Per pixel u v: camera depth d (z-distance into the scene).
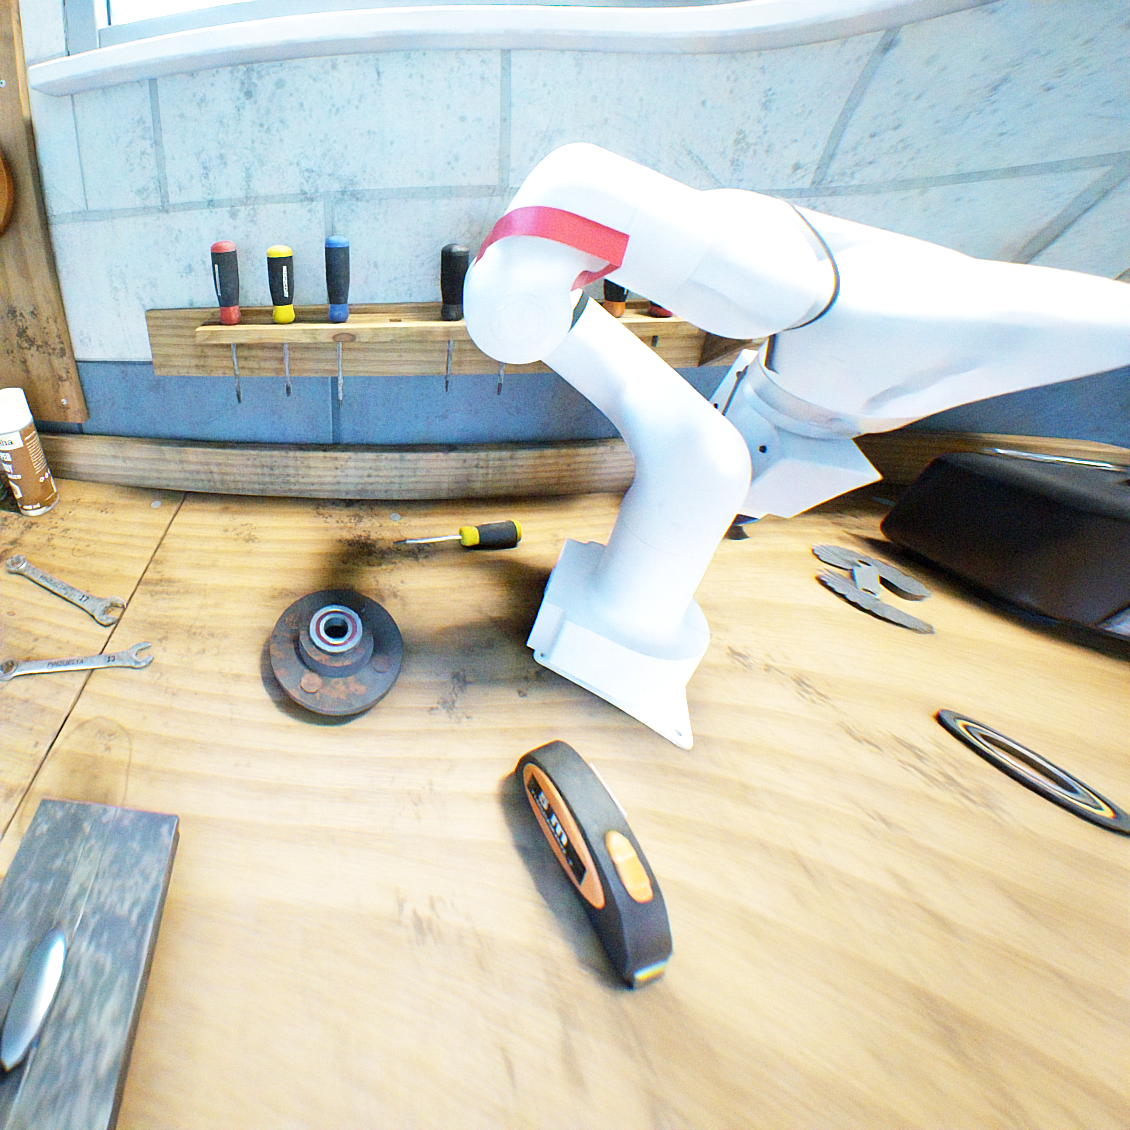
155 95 0.502
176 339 0.579
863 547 0.409
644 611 0.285
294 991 0.192
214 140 0.510
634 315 0.452
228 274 0.491
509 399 0.565
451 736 0.293
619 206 0.221
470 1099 0.177
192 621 0.429
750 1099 0.183
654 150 0.437
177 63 0.450
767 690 0.294
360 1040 0.184
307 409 0.611
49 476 0.620
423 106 0.466
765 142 0.411
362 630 0.362
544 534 0.506
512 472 0.570
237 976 0.196
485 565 0.473
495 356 0.288
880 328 0.186
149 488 0.668
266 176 0.516
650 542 0.275
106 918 0.193
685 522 0.253
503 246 0.269
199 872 0.226
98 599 0.449
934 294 0.179
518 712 0.303
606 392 0.365
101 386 0.649
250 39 0.418
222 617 0.434
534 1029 0.186
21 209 0.550
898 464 0.485
